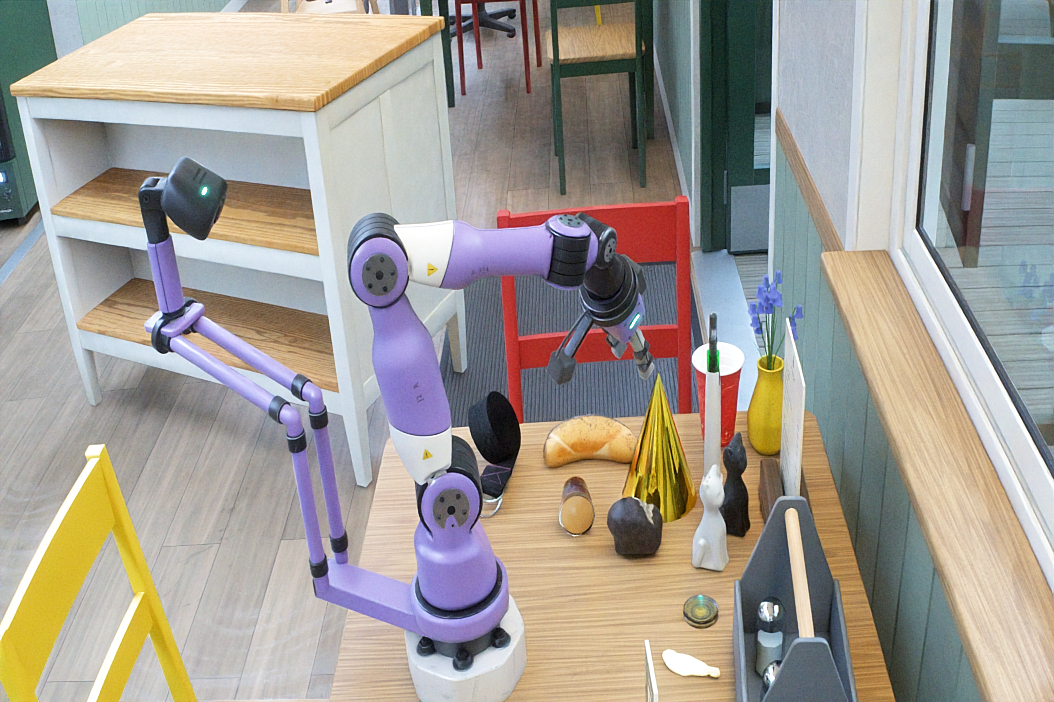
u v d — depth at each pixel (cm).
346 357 282.6
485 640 126.5
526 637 135.4
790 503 122.8
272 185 308.1
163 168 326.6
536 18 565.7
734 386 157.3
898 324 137.3
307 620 263.5
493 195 449.8
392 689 130.4
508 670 126.6
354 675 132.6
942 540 105.3
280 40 295.7
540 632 135.9
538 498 156.4
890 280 146.3
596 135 493.8
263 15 321.4
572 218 111.0
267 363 126.0
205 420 336.4
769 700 109.5
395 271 105.9
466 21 637.6
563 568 144.6
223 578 277.7
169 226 293.8
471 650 126.0
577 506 147.9
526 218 199.5
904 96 140.3
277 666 252.2
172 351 129.0
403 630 138.0
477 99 546.3
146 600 161.5
